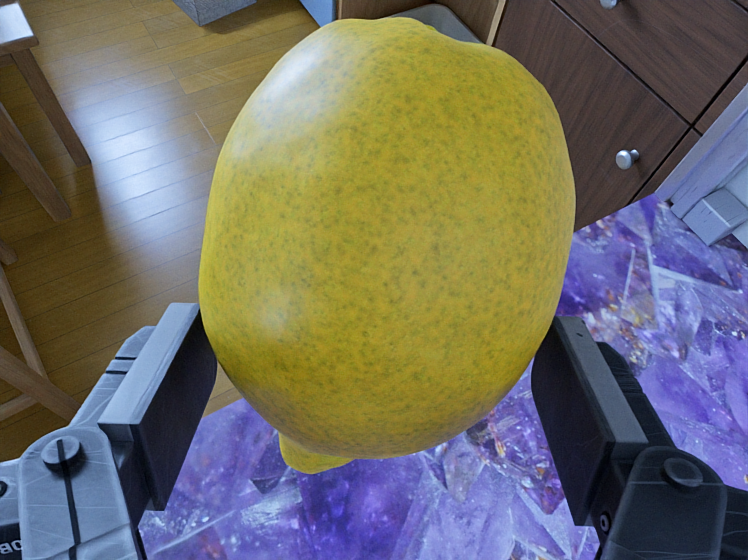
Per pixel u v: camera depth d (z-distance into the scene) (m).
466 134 0.080
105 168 1.465
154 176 1.465
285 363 0.088
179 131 1.549
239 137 0.092
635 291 0.528
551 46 0.889
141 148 1.508
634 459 0.086
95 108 1.564
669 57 0.722
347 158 0.079
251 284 0.088
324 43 0.089
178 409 0.102
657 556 0.067
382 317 0.081
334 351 0.084
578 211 0.997
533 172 0.084
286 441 0.121
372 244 0.078
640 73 0.769
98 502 0.071
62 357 1.205
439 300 0.082
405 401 0.089
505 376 0.094
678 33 0.698
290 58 0.092
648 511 0.072
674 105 0.745
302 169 0.081
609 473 0.086
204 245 0.099
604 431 0.086
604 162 0.895
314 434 0.097
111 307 1.272
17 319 1.103
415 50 0.083
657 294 0.528
